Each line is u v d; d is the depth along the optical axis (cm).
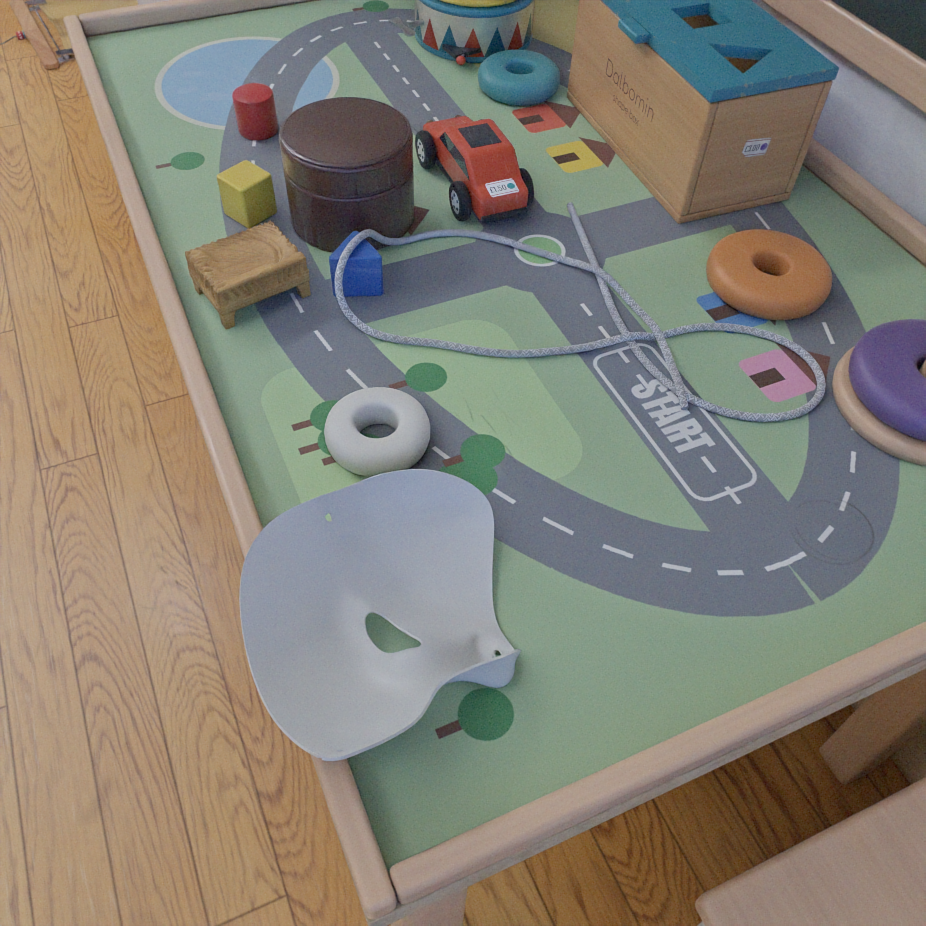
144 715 95.0
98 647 100.0
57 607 103.1
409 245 68.1
